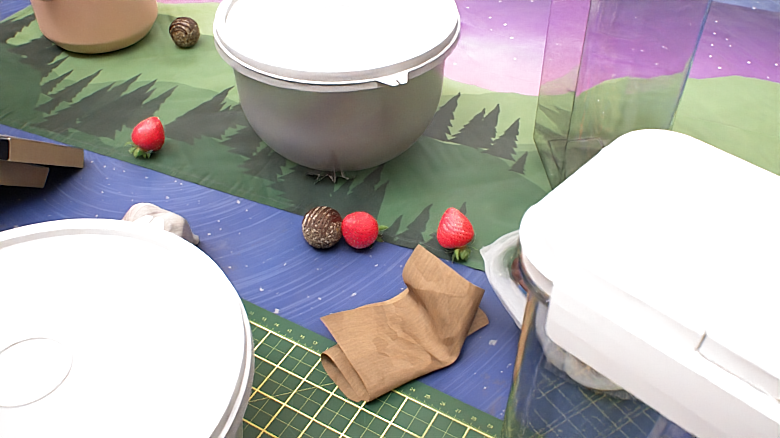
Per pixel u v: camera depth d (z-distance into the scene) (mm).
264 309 619
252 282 646
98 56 948
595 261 264
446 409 545
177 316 429
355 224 652
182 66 928
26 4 1064
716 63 933
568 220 281
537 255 280
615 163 308
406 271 599
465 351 589
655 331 254
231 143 803
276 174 761
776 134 815
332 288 641
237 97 873
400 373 551
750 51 956
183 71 919
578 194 292
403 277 604
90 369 401
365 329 582
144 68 925
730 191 296
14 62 936
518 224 702
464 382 566
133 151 788
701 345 250
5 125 831
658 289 255
